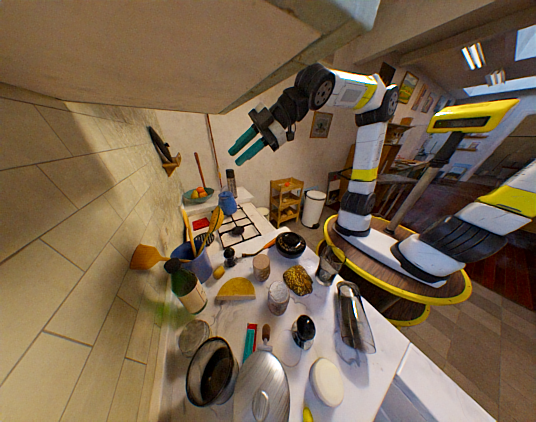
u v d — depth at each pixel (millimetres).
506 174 4896
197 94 181
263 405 158
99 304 194
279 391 177
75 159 222
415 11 1197
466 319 1069
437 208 2780
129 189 359
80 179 221
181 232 782
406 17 1248
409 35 1258
